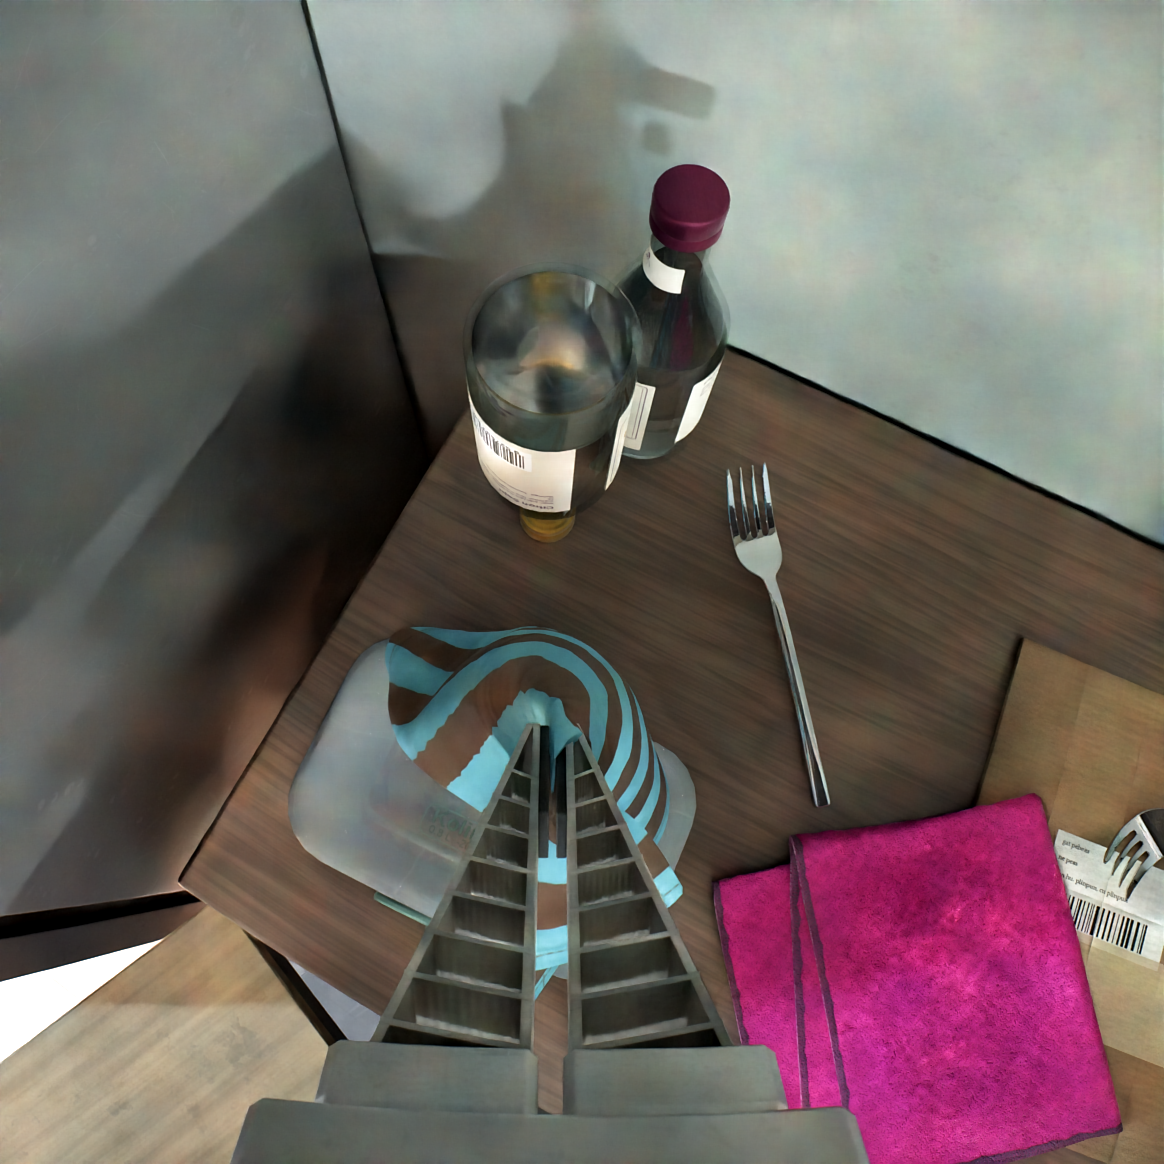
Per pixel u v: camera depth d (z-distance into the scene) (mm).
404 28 482
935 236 410
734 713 473
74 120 379
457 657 419
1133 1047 375
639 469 538
